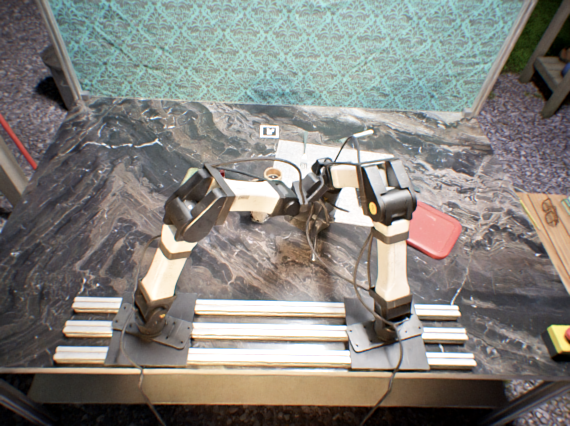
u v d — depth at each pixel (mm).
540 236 1555
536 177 2579
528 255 1280
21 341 1016
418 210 1359
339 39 1507
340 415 1611
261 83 1647
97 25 1465
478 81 1645
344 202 1378
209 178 794
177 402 1390
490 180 1495
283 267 1200
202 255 1211
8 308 1071
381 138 1620
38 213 1280
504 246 1298
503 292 1187
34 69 3050
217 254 1217
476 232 1330
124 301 1062
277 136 1592
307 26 1469
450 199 1421
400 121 1701
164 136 1554
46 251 1191
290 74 1616
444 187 1458
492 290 1189
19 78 2986
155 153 1489
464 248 1284
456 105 1733
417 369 990
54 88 2920
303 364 1006
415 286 1183
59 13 1433
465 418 1630
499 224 1358
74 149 1479
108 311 1070
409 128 1673
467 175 1506
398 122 1695
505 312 1145
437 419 1621
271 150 1537
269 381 1451
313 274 1190
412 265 1230
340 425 1593
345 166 1002
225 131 1594
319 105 1730
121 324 1010
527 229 1350
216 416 1580
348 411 1627
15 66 3064
